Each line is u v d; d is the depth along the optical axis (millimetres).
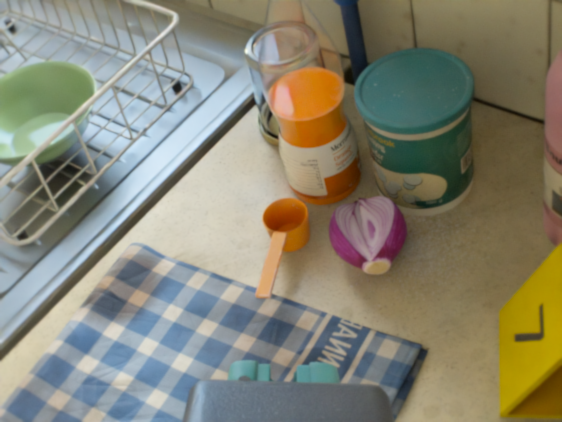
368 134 858
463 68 840
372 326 826
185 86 1116
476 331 800
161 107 1096
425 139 818
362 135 989
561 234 817
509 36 896
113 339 866
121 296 894
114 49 1170
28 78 1086
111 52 1189
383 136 832
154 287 898
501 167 920
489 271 839
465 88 825
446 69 846
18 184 1027
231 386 144
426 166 844
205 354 835
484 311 812
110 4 1258
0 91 1079
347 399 141
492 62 936
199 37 1166
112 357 853
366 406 139
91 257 953
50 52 1222
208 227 945
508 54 914
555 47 869
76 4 1275
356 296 851
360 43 1012
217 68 1127
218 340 842
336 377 231
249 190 968
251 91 1073
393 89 843
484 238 865
